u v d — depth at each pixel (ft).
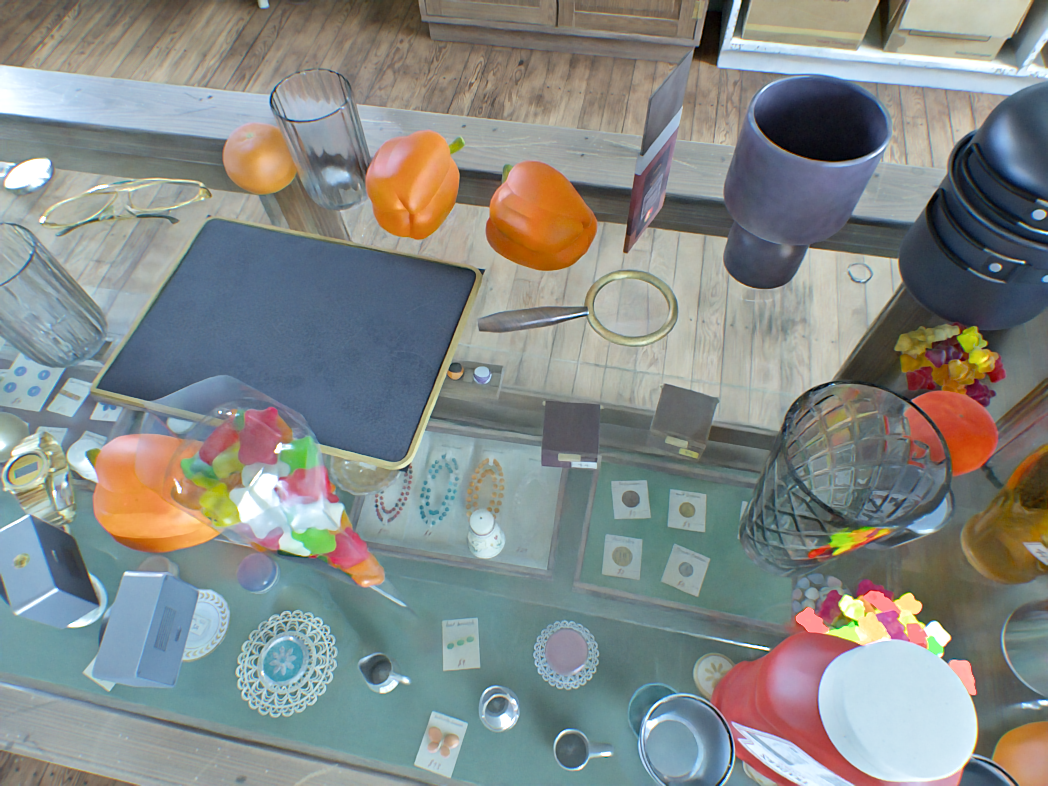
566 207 1.681
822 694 0.887
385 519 3.315
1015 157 1.366
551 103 6.814
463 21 7.037
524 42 7.206
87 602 1.408
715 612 3.007
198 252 1.892
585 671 2.991
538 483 3.410
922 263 1.666
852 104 1.539
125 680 1.266
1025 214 1.393
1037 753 1.140
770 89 1.535
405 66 7.185
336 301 1.785
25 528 1.379
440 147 1.800
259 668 3.044
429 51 7.300
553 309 1.743
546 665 3.008
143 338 1.752
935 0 6.010
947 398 1.459
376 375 1.671
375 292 1.798
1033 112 1.377
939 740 0.801
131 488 1.340
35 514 1.460
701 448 2.425
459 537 3.285
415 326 1.742
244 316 1.774
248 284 1.828
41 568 1.336
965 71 6.544
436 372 1.686
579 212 1.694
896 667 0.842
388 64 7.211
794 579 3.095
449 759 2.840
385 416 1.615
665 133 1.663
